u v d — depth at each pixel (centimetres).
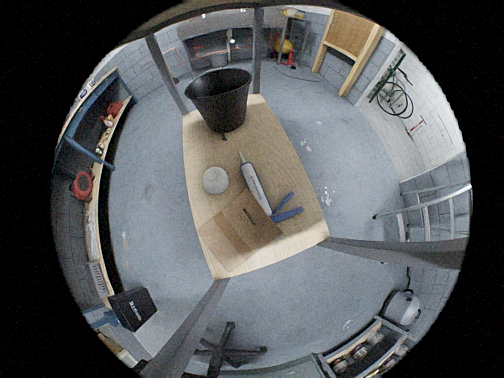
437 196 31.4
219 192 48.8
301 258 65.1
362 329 49.5
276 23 41.3
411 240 68.1
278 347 49.3
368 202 74.2
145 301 43.8
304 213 50.0
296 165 54.2
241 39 78.3
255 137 56.4
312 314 56.9
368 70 48.3
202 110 39.1
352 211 72.1
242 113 49.1
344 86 86.4
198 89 39.7
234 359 43.7
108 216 60.5
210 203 49.1
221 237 46.2
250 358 45.0
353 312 55.8
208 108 37.5
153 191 68.5
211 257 44.8
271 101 88.8
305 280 62.3
